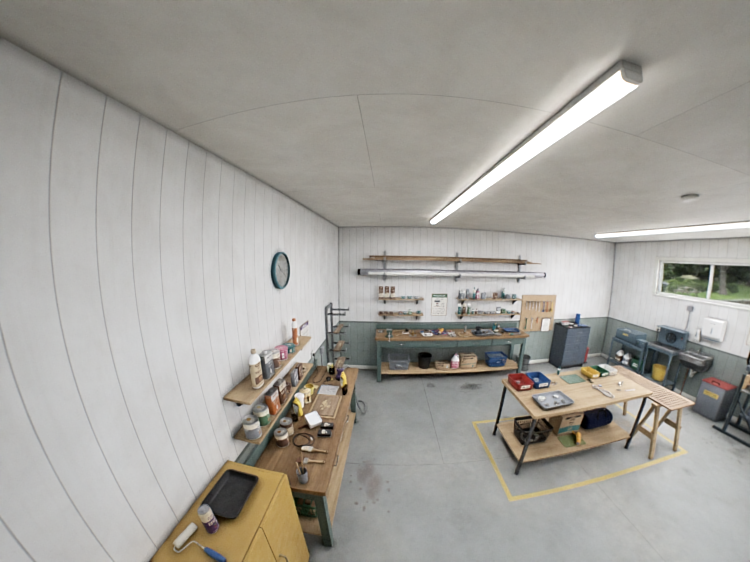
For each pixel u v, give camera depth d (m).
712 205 1.034
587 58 0.381
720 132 0.428
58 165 0.359
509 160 1.068
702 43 0.225
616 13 0.250
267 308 1.790
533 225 3.296
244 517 0.761
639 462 1.616
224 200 1.184
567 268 4.315
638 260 3.525
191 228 0.948
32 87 0.256
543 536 1.231
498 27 0.366
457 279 4.495
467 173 1.449
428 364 4.368
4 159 0.243
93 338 0.490
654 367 2.823
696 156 0.602
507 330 4.341
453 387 3.979
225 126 0.793
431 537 1.403
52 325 0.374
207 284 1.089
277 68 0.524
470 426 2.872
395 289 4.585
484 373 4.413
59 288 0.395
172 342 0.835
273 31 0.392
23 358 0.300
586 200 1.620
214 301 1.148
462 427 2.871
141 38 0.313
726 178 0.667
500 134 0.886
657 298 3.087
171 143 0.744
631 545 0.939
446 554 1.244
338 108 0.771
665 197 1.138
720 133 0.432
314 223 2.991
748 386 1.330
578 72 0.435
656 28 0.244
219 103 0.636
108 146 0.488
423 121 0.860
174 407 0.797
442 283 4.521
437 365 4.311
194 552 0.556
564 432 2.159
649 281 3.271
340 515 1.632
